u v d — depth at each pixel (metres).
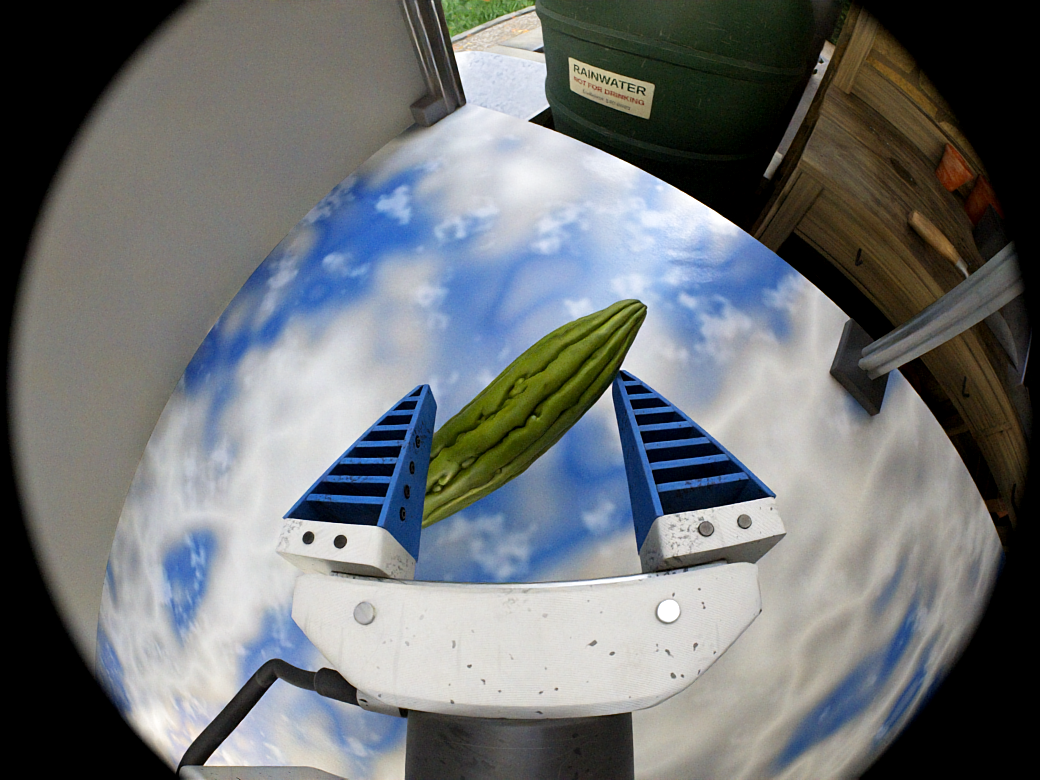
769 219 0.439
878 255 0.318
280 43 0.158
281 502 0.236
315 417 0.252
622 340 0.125
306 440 0.247
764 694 0.162
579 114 0.530
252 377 0.269
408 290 0.272
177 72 0.104
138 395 0.237
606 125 0.511
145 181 0.145
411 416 0.136
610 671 0.058
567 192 0.284
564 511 0.218
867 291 0.376
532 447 0.135
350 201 0.311
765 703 0.159
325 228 0.305
